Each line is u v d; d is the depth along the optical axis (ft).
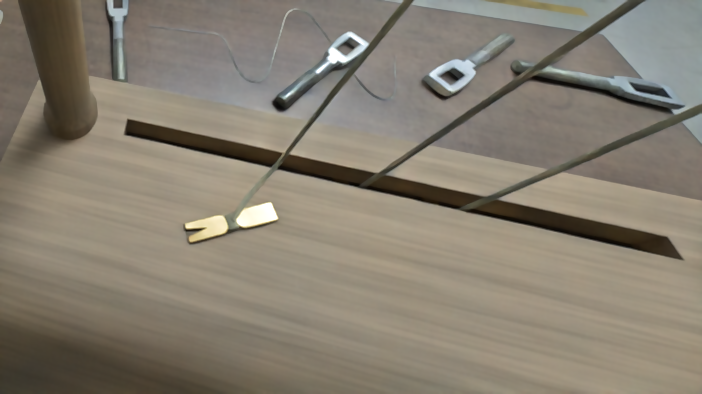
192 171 0.784
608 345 0.601
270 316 0.619
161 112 0.880
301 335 0.603
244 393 0.556
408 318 0.620
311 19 1.288
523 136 0.996
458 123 0.570
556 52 0.445
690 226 0.726
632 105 1.069
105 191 0.753
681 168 0.942
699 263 0.683
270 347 0.592
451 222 0.724
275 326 0.610
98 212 0.726
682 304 0.640
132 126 0.890
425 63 1.163
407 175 0.786
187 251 0.682
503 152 0.964
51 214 0.722
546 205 0.749
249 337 0.600
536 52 1.202
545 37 1.248
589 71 1.152
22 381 0.560
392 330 0.609
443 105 1.059
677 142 0.992
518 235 0.710
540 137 0.995
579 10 5.123
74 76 0.684
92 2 1.329
